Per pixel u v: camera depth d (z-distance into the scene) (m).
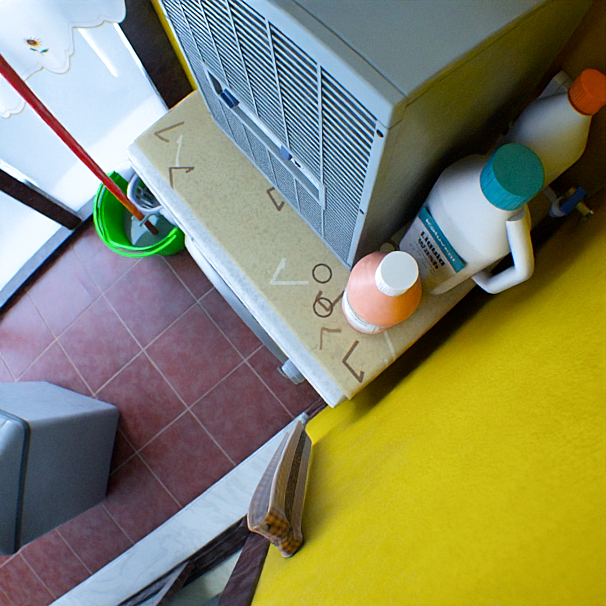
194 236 0.837
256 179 0.839
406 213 0.691
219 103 0.679
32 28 0.733
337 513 0.403
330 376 0.791
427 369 0.718
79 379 1.669
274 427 1.618
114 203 1.527
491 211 0.461
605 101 0.386
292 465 0.587
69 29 0.887
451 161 0.591
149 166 0.854
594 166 0.745
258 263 0.820
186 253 1.707
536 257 0.772
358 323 0.714
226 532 1.546
